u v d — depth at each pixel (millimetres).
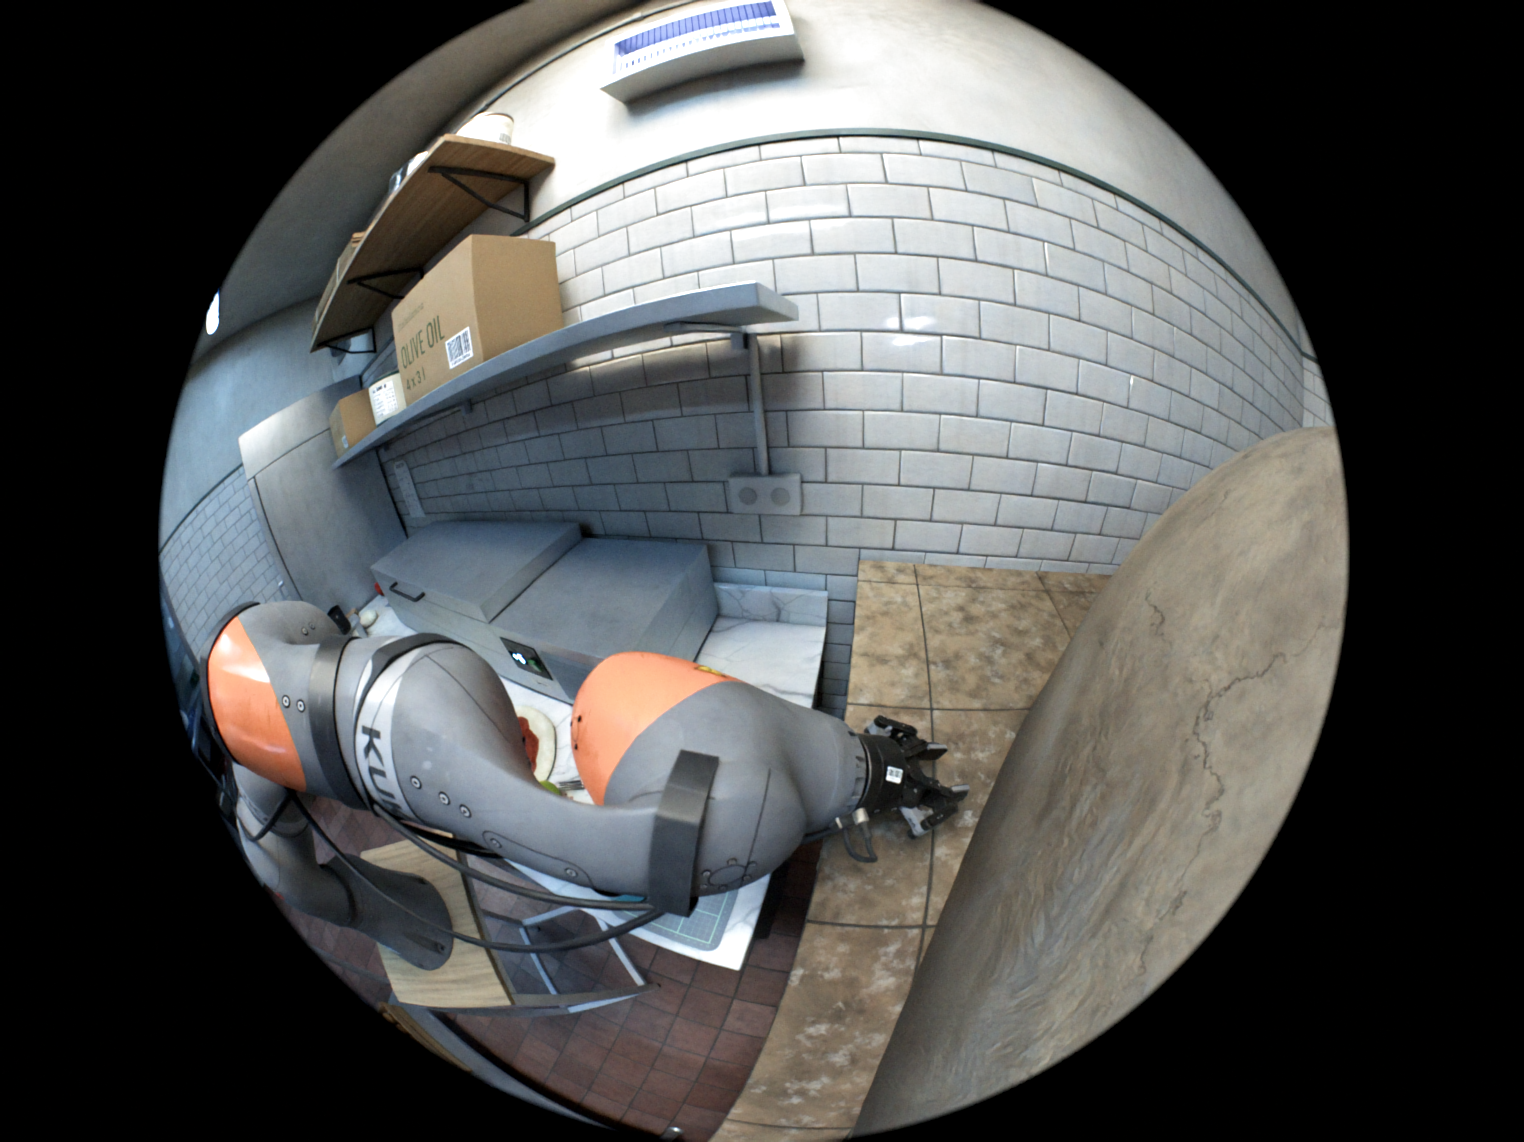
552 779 570
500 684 197
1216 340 227
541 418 853
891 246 477
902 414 641
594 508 962
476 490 1076
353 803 89
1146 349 369
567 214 538
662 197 500
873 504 754
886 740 276
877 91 266
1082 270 357
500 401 856
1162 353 350
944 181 365
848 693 498
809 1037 110
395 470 1201
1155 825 65
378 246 354
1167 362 352
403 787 107
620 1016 438
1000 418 582
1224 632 84
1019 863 154
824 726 237
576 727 196
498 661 745
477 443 963
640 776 155
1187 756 72
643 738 168
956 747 389
